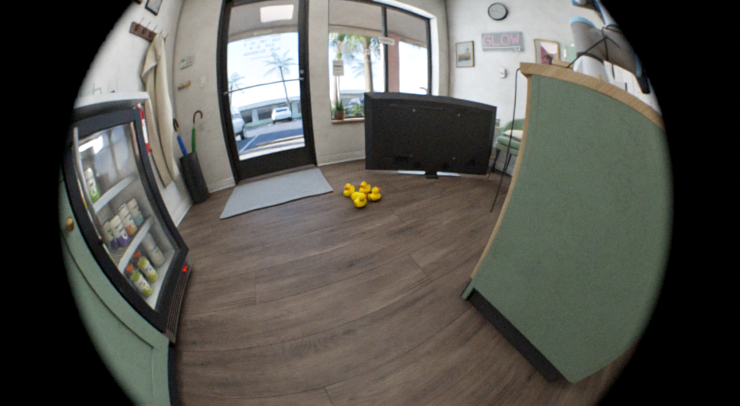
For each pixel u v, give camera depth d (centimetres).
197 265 65.3
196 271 61.8
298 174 169.9
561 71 13.6
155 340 15.9
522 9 60.3
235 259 73.3
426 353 40.3
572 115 15.7
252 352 37.3
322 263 75.2
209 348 32.8
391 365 38.2
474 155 145.7
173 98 84.3
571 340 14.5
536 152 26.3
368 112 138.6
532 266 30.6
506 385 22.8
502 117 160.6
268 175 174.1
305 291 62.1
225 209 113.6
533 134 25.7
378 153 154.9
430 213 107.2
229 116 131.8
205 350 31.3
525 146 28.4
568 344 14.9
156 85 48.6
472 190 134.3
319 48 132.9
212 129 123.6
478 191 132.7
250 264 71.7
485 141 137.4
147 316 18.0
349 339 46.2
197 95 99.5
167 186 87.7
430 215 105.4
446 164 154.2
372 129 144.7
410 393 29.6
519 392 18.3
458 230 91.6
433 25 162.8
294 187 143.4
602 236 13.0
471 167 151.8
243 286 60.4
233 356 33.8
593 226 15.3
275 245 84.2
